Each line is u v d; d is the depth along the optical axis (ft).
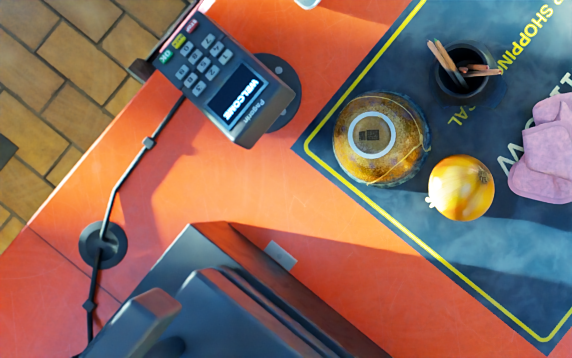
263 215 3.522
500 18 3.562
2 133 6.572
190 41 3.224
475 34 3.558
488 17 3.562
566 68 3.549
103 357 2.296
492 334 3.493
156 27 6.617
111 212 3.507
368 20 3.567
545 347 3.485
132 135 3.542
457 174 3.287
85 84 6.592
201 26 3.230
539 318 3.491
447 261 3.505
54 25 6.619
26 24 6.619
